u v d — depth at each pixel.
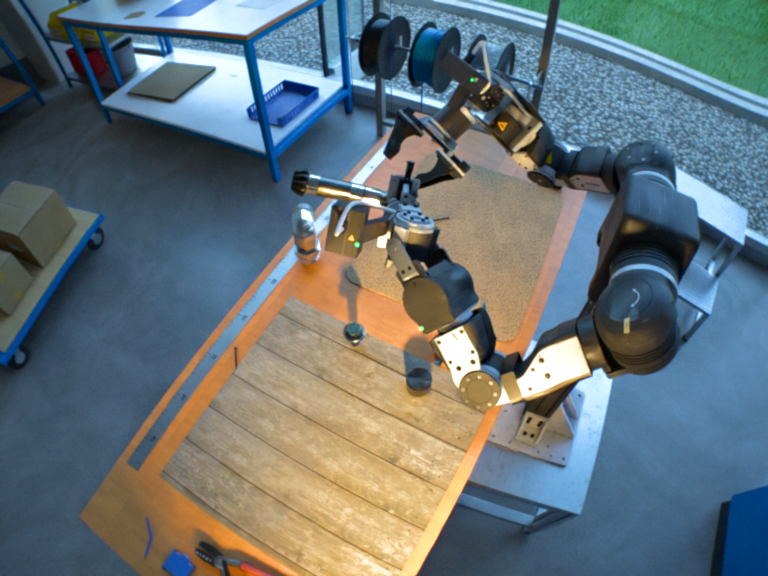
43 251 1.814
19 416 1.599
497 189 1.110
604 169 0.730
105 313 1.923
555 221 1.050
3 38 3.178
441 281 0.595
